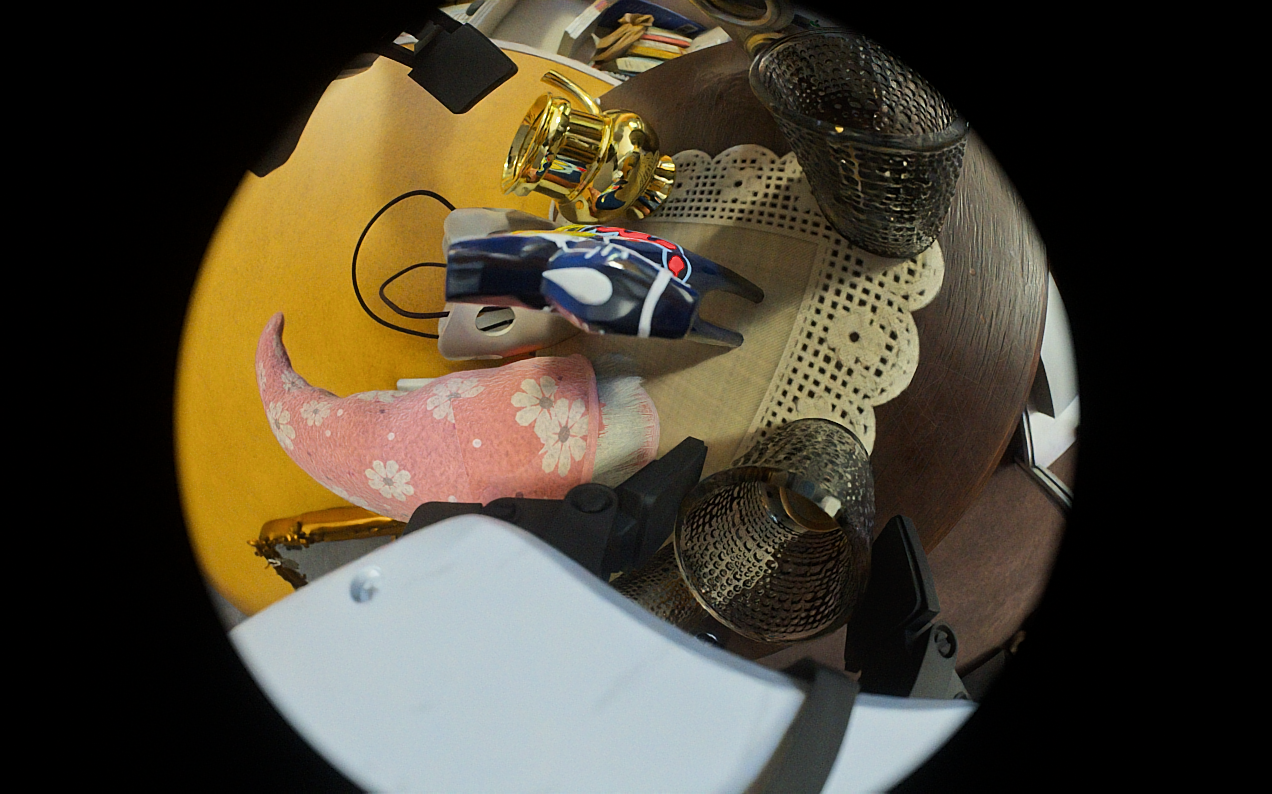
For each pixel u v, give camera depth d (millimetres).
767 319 109
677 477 65
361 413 80
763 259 102
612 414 139
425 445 95
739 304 119
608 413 139
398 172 117
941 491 50
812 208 72
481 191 204
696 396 153
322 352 163
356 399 81
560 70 112
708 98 75
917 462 61
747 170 87
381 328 217
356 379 218
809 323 93
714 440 148
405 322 238
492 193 214
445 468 98
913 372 59
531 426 116
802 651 713
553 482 116
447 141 128
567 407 127
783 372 109
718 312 130
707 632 175
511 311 255
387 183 117
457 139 134
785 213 84
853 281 71
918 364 57
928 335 50
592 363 167
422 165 132
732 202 103
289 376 62
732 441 139
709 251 123
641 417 144
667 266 62
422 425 97
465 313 136
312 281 112
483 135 149
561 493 118
